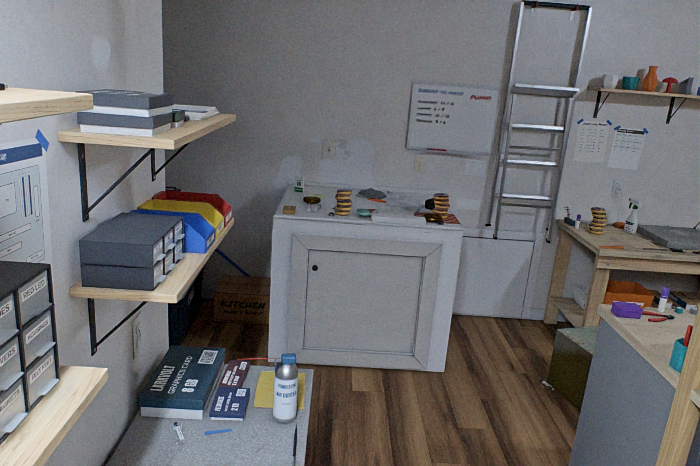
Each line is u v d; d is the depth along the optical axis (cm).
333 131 377.2
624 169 387.4
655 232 360.4
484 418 292.2
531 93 369.7
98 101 105.1
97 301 128.0
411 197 373.6
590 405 219.5
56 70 102.8
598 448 210.9
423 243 308.9
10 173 90.4
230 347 344.1
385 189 387.2
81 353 121.4
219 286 379.3
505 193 391.1
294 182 384.9
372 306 322.0
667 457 168.9
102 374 79.0
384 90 370.0
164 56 361.9
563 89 357.2
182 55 361.9
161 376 163.1
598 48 364.2
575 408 307.7
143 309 160.2
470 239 398.7
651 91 359.5
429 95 370.3
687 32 362.1
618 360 200.9
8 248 91.3
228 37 359.1
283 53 362.4
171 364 169.8
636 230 371.0
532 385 327.7
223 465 138.4
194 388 158.4
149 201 156.0
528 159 384.5
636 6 357.2
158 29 156.8
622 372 197.6
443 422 286.1
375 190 370.8
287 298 319.8
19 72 91.1
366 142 379.4
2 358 63.0
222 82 367.1
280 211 312.4
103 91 110.0
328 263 314.1
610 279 410.8
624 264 334.5
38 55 96.4
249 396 167.8
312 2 353.8
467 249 400.8
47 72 99.7
